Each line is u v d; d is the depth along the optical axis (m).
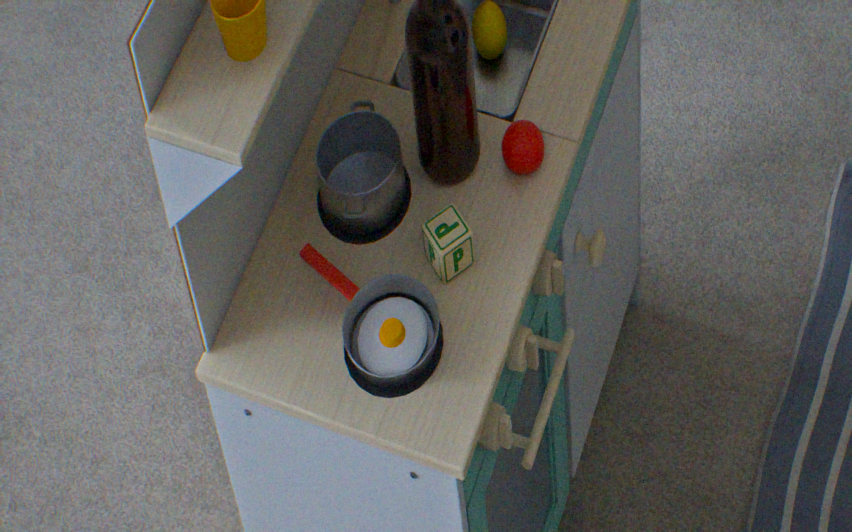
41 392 2.362
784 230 2.452
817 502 2.229
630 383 2.336
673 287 2.410
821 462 2.256
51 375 2.376
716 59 2.613
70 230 2.500
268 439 1.750
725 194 2.486
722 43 2.628
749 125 2.547
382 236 1.770
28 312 2.431
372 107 1.791
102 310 2.427
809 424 2.283
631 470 2.271
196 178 1.502
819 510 2.223
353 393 1.681
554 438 2.040
